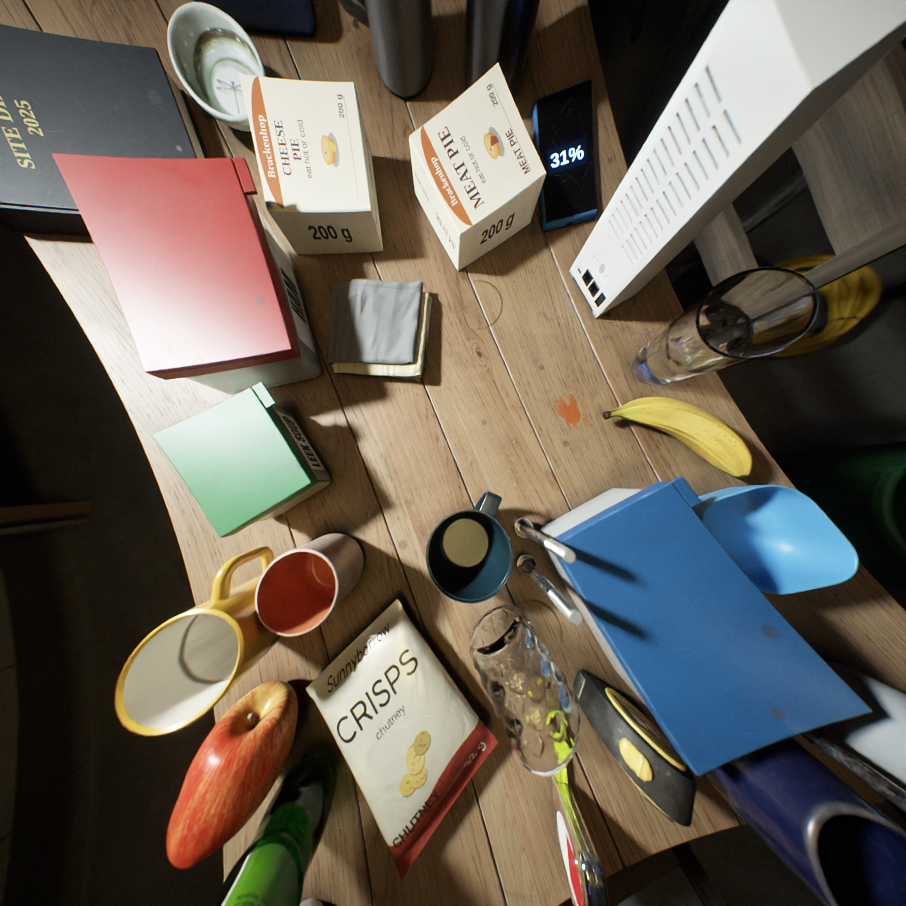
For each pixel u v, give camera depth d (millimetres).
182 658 253
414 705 269
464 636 313
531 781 301
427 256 359
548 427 337
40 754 922
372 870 297
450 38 381
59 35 352
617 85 1211
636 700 308
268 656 313
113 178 283
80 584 1033
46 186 339
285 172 315
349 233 335
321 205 312
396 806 267
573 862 266
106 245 277
